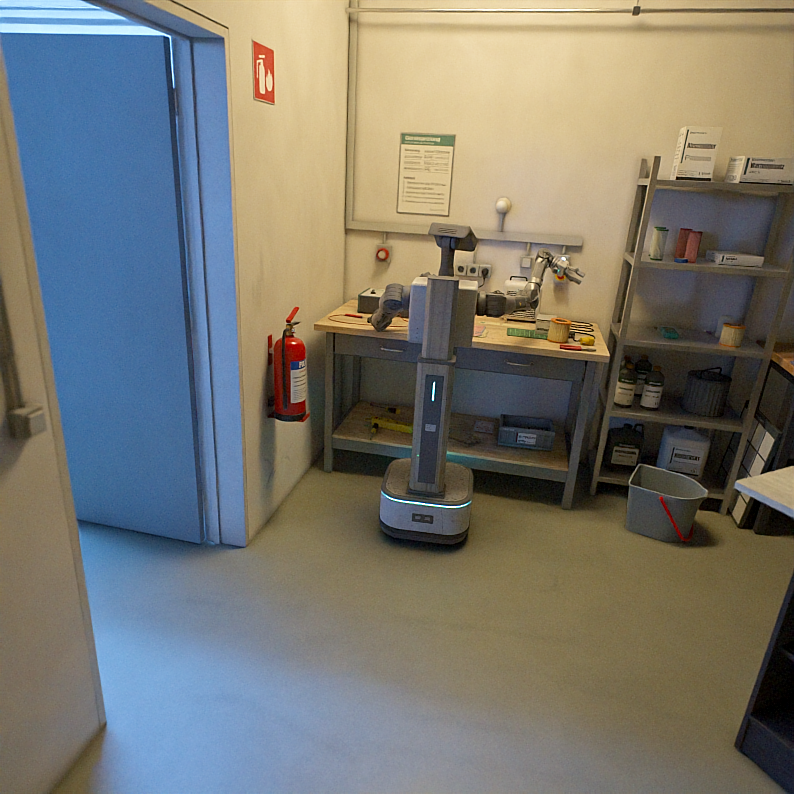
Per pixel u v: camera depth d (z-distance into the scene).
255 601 2.455
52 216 2.399
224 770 1.769
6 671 1.467
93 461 2.776
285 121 2.626
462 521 2.816
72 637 1.686
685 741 1.947
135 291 2.423
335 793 1.722
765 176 2.832
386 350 3.140
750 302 3.268
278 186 2.639
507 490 3.437
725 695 2.132
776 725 1.843
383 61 3.308
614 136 3.184
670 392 3.564
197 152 2.216
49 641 1.599
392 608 2.458
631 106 3.122
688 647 2.343
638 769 1.845
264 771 1.773
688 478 3.127
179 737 1.862
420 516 2.798
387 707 2.005
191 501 2.718
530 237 3.420
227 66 2.103
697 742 1.946
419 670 2.161
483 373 3.778
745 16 2.897
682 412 3.293
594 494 3.437
